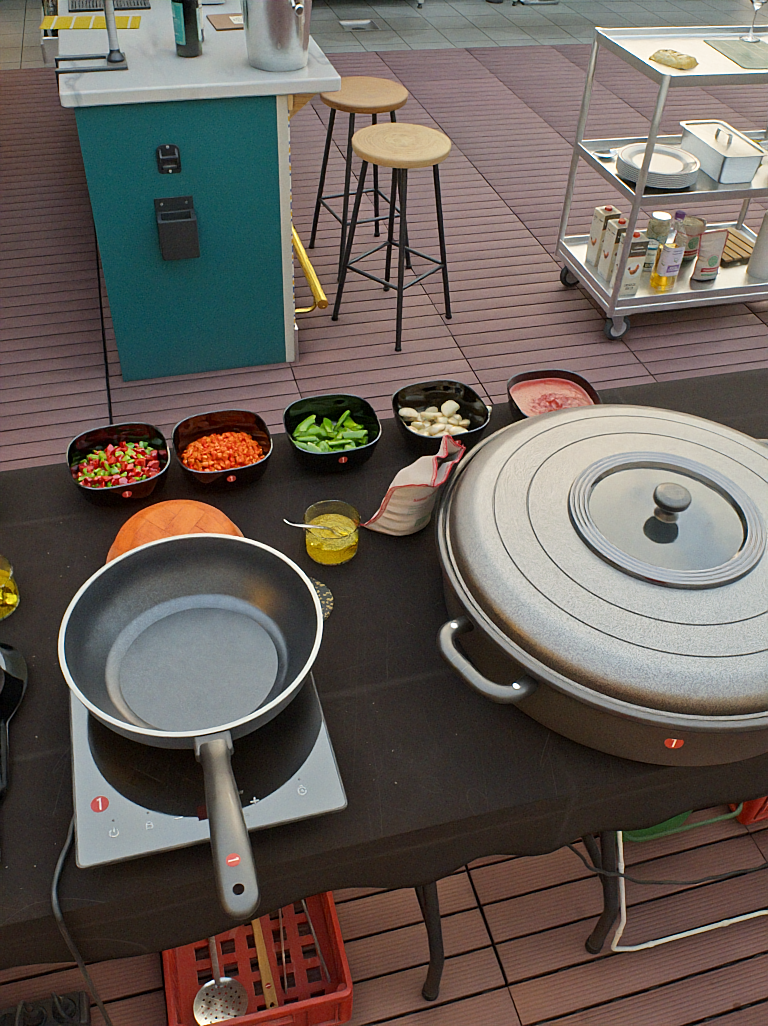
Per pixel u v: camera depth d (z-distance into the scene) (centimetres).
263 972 159.7
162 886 97.4
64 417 278.1
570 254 331.4
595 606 107.2
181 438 146.7
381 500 144.4
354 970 162.6
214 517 133.1
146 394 288.4
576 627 105.0
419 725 113.8
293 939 165.0
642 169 275.5
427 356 310.5
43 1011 150.4
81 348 306.3
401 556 135.5
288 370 301.2
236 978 159.6
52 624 123.3
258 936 164.4
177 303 279.1
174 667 110.7
